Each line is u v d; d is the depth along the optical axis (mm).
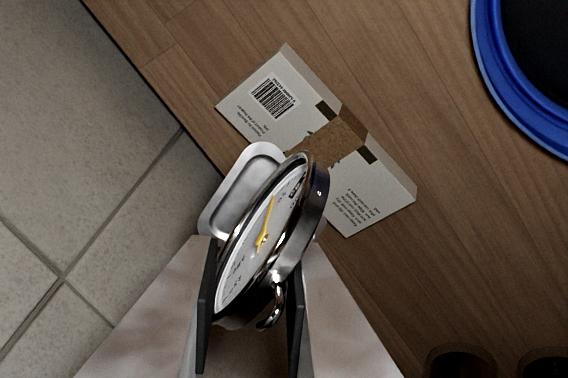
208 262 147
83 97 351
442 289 411
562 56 291
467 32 301
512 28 291
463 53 308
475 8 260
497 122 326
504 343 427
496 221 365
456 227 376
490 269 389
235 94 341
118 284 323
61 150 324
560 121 305
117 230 336
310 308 129
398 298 428
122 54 394
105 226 334
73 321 292
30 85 322
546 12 281
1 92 305
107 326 307
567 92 302
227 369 368
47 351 275
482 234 374
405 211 379
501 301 403
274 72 326
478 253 384
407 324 442
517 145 331
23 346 266
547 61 295
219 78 356
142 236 350
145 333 115
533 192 346
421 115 336
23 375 261
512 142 331
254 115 347
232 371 371
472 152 341
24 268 280
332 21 316
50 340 278
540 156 331
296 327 134
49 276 289
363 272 421
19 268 278
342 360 112
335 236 408
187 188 399
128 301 324
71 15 368
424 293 418
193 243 155
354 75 332
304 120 340
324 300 133
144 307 124
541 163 334
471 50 306
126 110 378
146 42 355
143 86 400
